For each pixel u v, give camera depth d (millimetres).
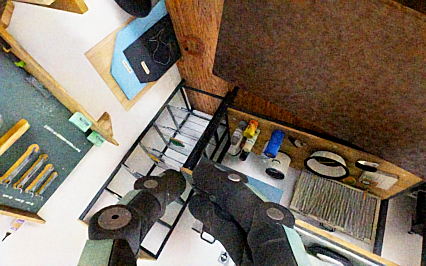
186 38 1649
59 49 1095
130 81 1543
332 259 1269
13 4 852
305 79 917
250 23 827
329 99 941
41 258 1412
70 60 1162
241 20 835
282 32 796
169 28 1617
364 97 852
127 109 1658
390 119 876
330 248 1249
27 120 1046
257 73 1018
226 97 1945
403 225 1687
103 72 1359
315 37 754
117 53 1362
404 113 825
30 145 1096
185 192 2054
